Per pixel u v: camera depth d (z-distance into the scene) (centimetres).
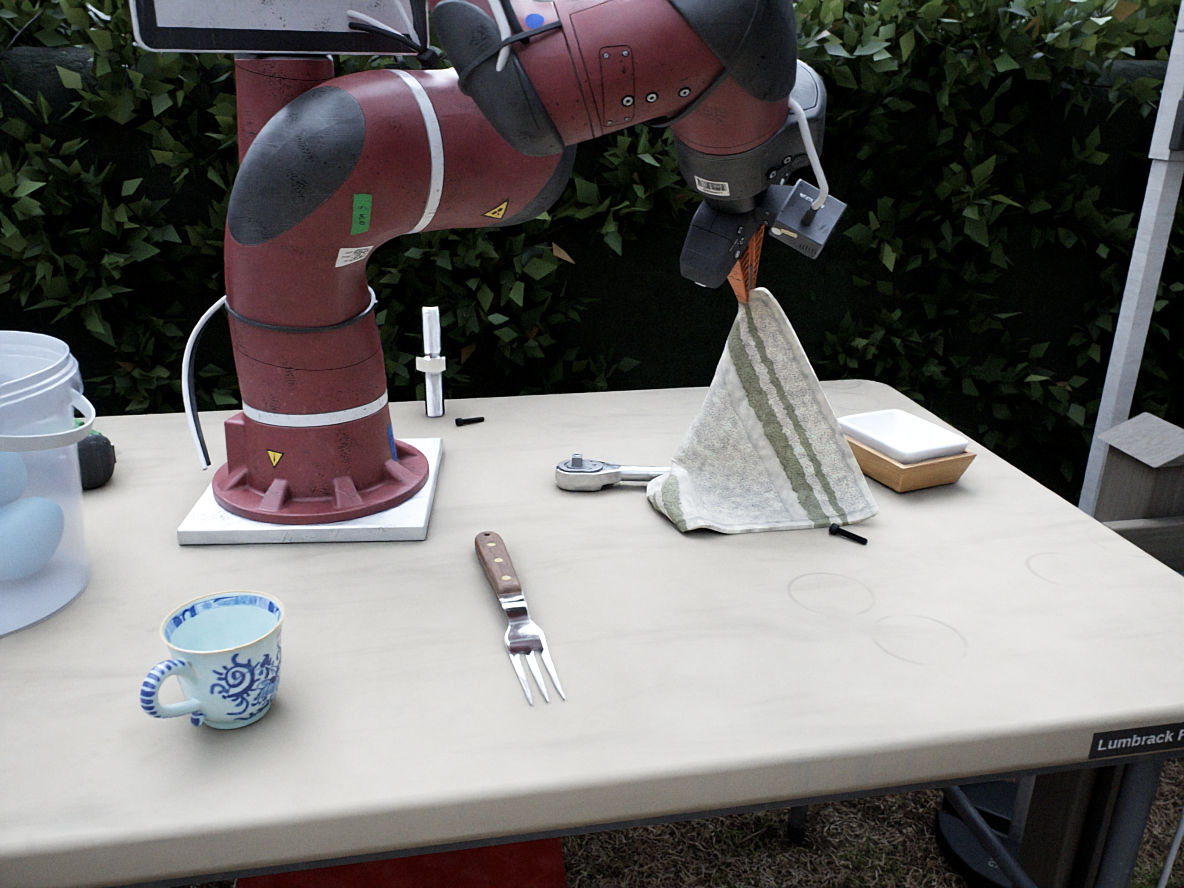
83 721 64.3
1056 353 169.9
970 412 171.0
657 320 154.3
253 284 81.7
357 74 79.0
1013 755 65.2
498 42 57.8
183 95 126.4
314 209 77.2
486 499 97.4
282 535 87.7
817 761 62.2
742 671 70.3
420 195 79.7
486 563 81.8
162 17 74.0
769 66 59.6
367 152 76.0
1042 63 135.9
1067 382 160.8
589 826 65.1
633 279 151.1
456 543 88.5
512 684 68.6
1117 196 161.2
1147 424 102.5
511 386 153.8
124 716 64.8
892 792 69.1
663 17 56.9
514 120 59.3
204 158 133.8
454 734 63.4
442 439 112.7
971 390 158.0
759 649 73.0
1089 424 167.0
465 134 80.4
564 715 65.4
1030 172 156.6
